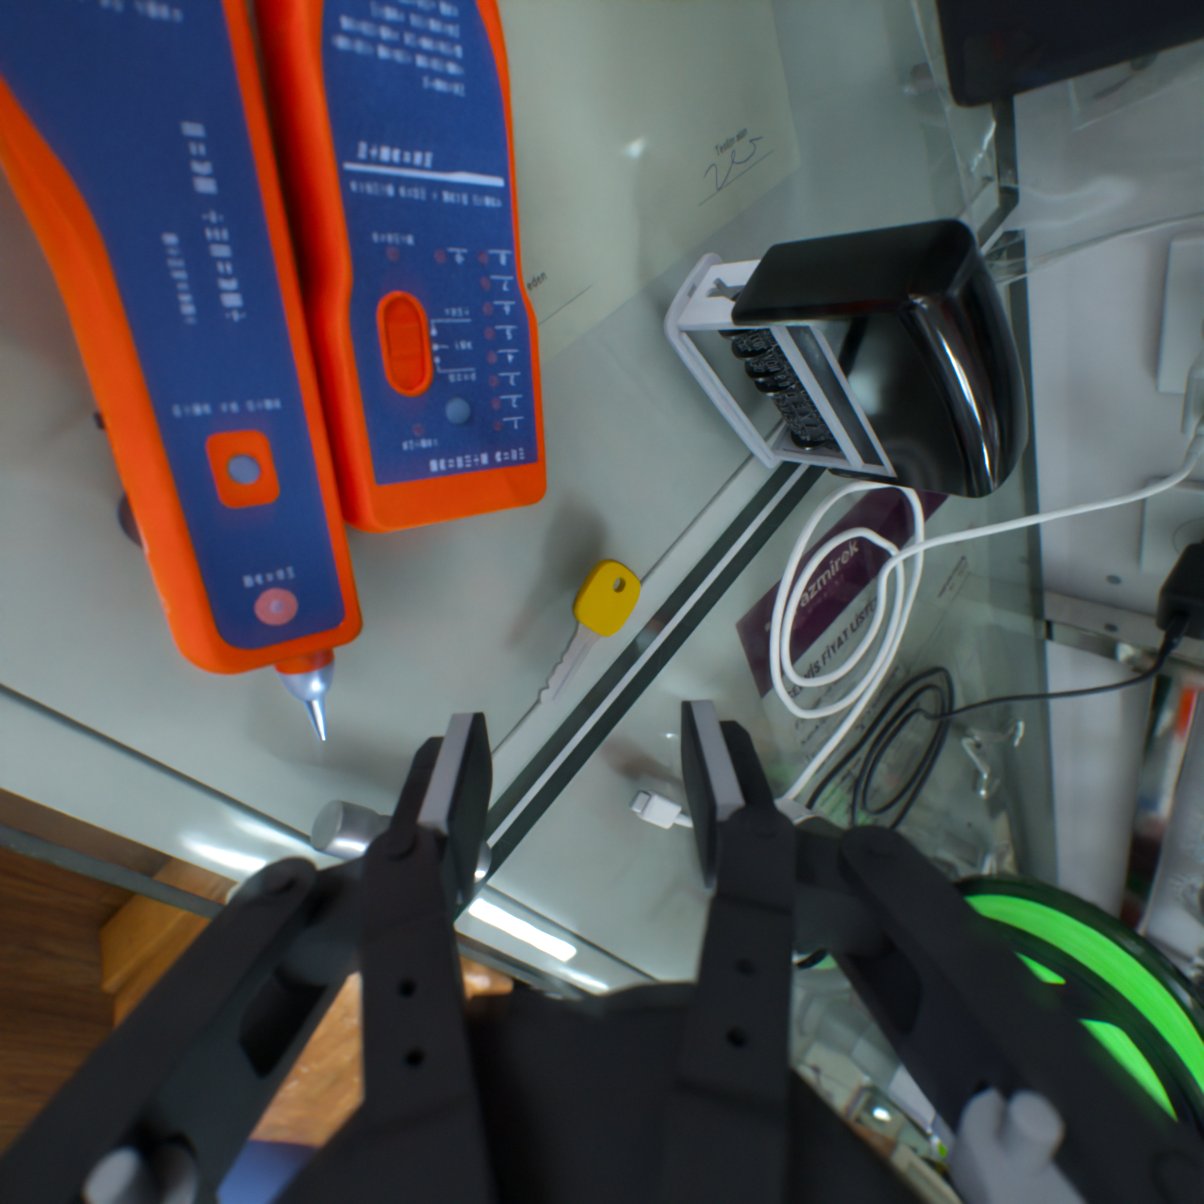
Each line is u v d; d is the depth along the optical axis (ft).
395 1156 0.212
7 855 3.152
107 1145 0.239
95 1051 0.270
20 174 0.286
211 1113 0.283
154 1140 0.255
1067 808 2.596
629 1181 0.226
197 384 0.342
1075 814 2.591
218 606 0.380
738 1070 0.238
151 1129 0.254
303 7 0.319
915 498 1.009
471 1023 0.278
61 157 0.287
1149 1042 1.173
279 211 0.341
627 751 0.837
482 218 0.402
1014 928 1.331
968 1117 0.257
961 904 0.316
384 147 0.358
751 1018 0.255
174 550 0.360
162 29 0.294
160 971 3.081
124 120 0.295
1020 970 0.285
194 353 0.337
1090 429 1.297
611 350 0.637
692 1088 0.230
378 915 0.324
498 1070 0.260
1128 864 2.463
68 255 0.302
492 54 0.377
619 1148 0.234
